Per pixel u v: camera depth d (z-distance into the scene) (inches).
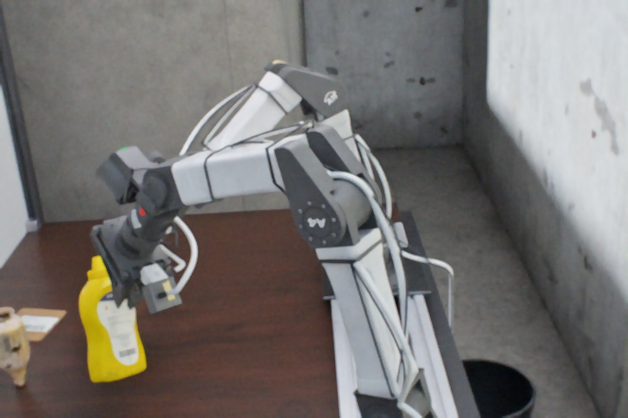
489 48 159.65
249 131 54.28
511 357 114.98
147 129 83.80
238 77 81.49
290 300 63.37
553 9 113.53
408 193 173.32
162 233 44.91
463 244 149.10
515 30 136.95
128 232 45.04
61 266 71.55
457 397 50.94
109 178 44.28
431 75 192.90
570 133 108.43
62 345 59.39
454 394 51.24
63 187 86.49
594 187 99.57
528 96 130.30
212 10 79.02
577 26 103.08
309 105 55.80
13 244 75.45
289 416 50.07
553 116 116.28
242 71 81.25
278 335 58.77
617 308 93.51
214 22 79.45
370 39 189.98
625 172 88.75
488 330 121.83
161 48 80.55
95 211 87.47
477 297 131.06
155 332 60.24
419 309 57.74
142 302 64.59
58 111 83.29
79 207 87.34
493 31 155.01
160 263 47.37
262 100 53.96
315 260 69.47
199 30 79.79
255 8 78.85
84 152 84.93
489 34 158.96
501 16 147.30
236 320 61.10
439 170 184.75
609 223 94.77
